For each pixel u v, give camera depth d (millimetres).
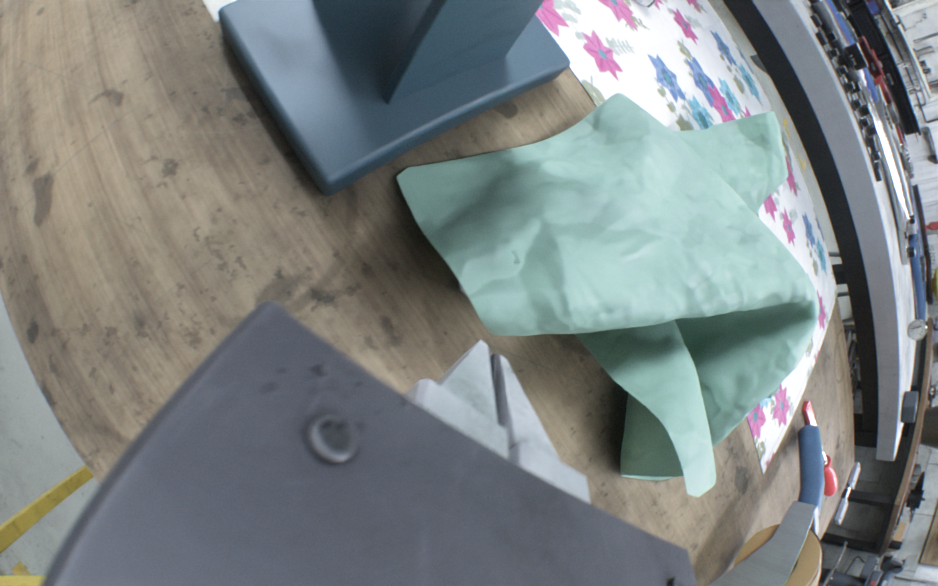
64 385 116
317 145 152
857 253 375
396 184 186
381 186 183
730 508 274
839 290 2233
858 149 294
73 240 124
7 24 82
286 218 166
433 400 71
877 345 375
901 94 547
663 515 239
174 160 146
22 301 108
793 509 244
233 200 157
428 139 188
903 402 376
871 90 377
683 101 281
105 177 132
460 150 200
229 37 144
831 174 361
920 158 1648
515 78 192
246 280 157
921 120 1464
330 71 156
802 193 372
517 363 203
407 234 186
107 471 121
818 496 245
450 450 53
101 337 128
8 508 436
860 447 1732
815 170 380
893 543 881
